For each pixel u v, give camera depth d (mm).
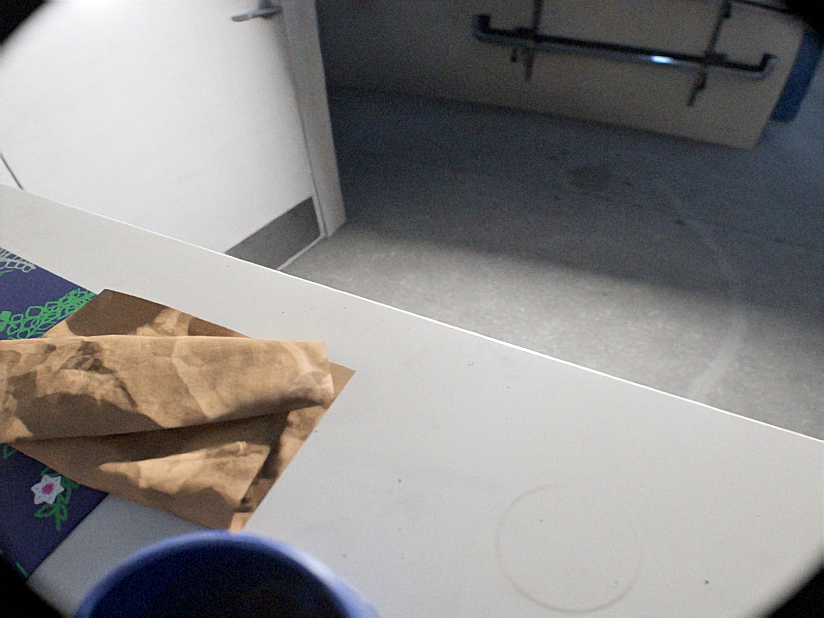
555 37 2684
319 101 1512
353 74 3617
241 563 134
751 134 2642
